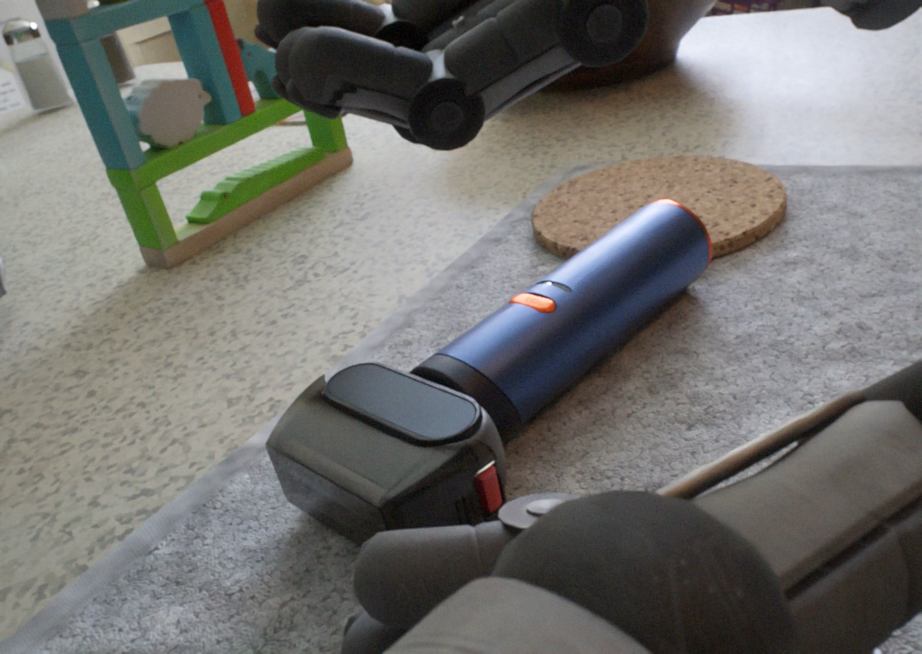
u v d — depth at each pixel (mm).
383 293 330
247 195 429
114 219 482
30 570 225
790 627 52
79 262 430
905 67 447
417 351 279
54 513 245
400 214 402
